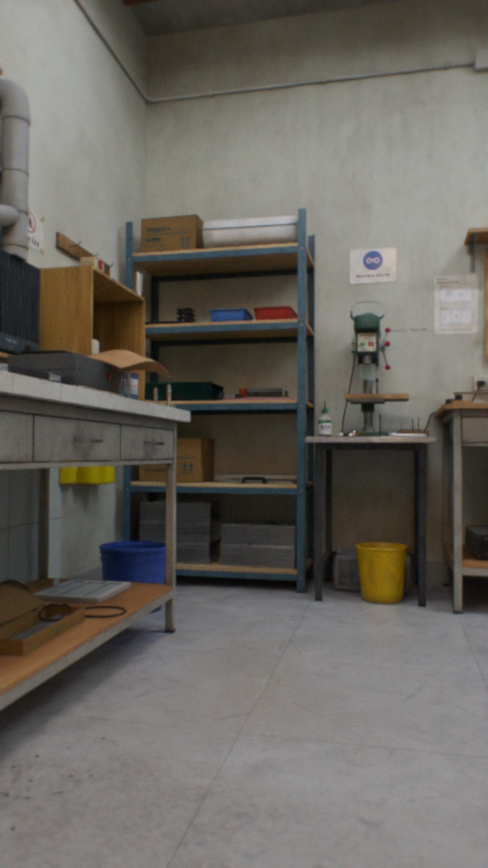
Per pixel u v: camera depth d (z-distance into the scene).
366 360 3.202
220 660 2.097
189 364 3.694
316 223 3.558
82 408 1.704
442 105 3.430
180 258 3.297
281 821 1.180
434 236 3.422
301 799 1.255
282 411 3.564
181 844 1.109
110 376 1.864
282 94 3.617
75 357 1.669
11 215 2.248
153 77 3.784
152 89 3.784
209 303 3.678
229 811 1.212
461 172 3.401
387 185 3.481
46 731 1.556
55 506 2.754
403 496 3.424
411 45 3.472
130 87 3.557
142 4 3.524
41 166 2.650
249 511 3.599
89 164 3.072
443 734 1.550
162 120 3.766
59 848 1.096
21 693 1.422
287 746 1.483
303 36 3.600
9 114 2.292
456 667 2.039
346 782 1.321
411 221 3.450
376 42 3.512
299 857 1.075
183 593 3.099
